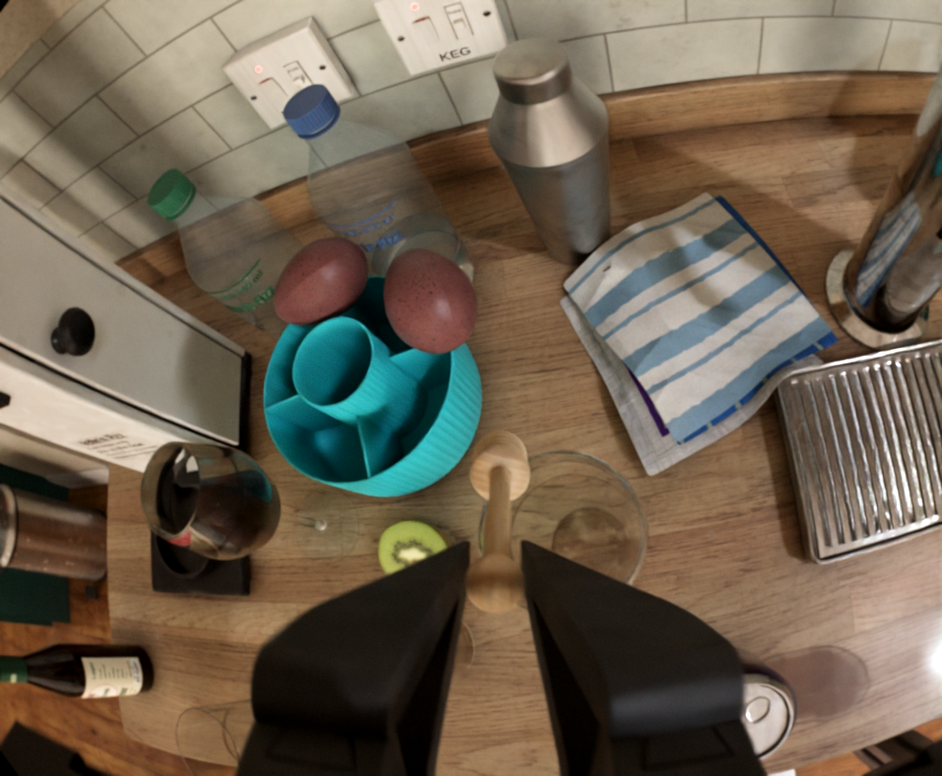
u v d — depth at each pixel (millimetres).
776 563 383
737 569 389
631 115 501
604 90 482
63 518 1415
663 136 529
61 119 361
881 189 457
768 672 273
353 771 55
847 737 318
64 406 313
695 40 422
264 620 458
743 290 455
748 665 286
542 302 496
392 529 419
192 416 433
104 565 1561
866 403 379
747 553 391
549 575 108
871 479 361
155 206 312
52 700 1487
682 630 75
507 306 503
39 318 274
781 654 358
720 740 59
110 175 456
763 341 436
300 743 57
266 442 517
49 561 1315
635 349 432
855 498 359
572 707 96
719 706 62
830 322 431
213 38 349
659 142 527
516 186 401
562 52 304
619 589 97
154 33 322
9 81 288
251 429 526
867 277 373
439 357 414
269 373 418
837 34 397
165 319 416
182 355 433
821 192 470
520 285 507
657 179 513
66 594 1608
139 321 382
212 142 462
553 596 97
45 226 281
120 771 1326
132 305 376
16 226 252
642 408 423
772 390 404
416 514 460
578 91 330
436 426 372
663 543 409
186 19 322
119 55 327
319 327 386
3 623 1685
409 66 404
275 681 61
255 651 449
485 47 396
